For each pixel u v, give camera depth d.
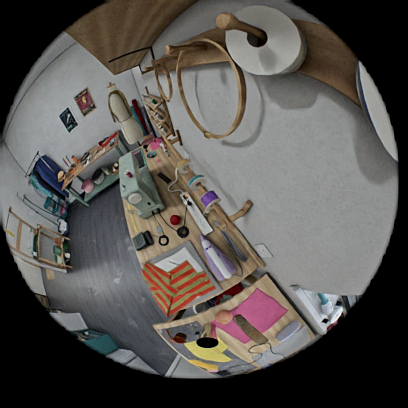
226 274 0.355
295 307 0.194
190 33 0.111
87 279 0.798
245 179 0.288
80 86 0.743
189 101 0.322
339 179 0.069
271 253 0.315
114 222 1.461
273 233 0.265
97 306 0.506
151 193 0.687
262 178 0.225
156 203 0.654
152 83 0.559
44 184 0.756
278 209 0.214
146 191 0.590
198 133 0.401
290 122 0.110
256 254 0.439
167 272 0.462
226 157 0.320
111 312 0.520
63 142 1.084
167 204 0.736
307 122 0.087
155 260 0.515
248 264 0.459
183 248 0.550
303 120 0.091
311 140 0.094
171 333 0.197
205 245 0.447
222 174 0.402
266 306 0.253
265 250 0.341
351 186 0.052
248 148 0.220
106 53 0.133
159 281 0.429
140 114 1.737
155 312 0.670
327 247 0.095
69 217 1.537
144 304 0.733
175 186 0.814
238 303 0.302
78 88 0.739
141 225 0.663
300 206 0.152
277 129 0.137
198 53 0.133
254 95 0.135
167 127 0.731
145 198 0.561
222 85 0.175
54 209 1.266
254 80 0.116
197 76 0.212
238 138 0.232
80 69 0.518
